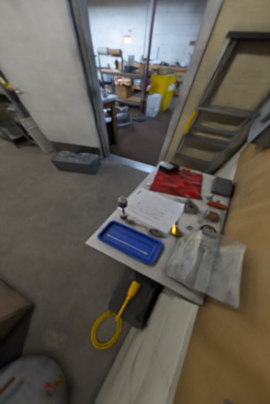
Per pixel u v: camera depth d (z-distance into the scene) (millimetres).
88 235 1357
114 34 4390
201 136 1189
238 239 445
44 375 717
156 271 462
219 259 472
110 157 2257
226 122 1076
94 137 1821
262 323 246
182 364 369
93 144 1946
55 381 684
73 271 1144
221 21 707
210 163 1348
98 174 1972
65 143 2067
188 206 617
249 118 991
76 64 1135
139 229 563
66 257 1216
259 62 763
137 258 467
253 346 237
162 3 3492
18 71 1292
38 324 928
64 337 891
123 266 1179
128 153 2355
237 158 1072
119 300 766
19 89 1450
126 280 831
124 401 501
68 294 1041
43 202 1613
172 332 491
